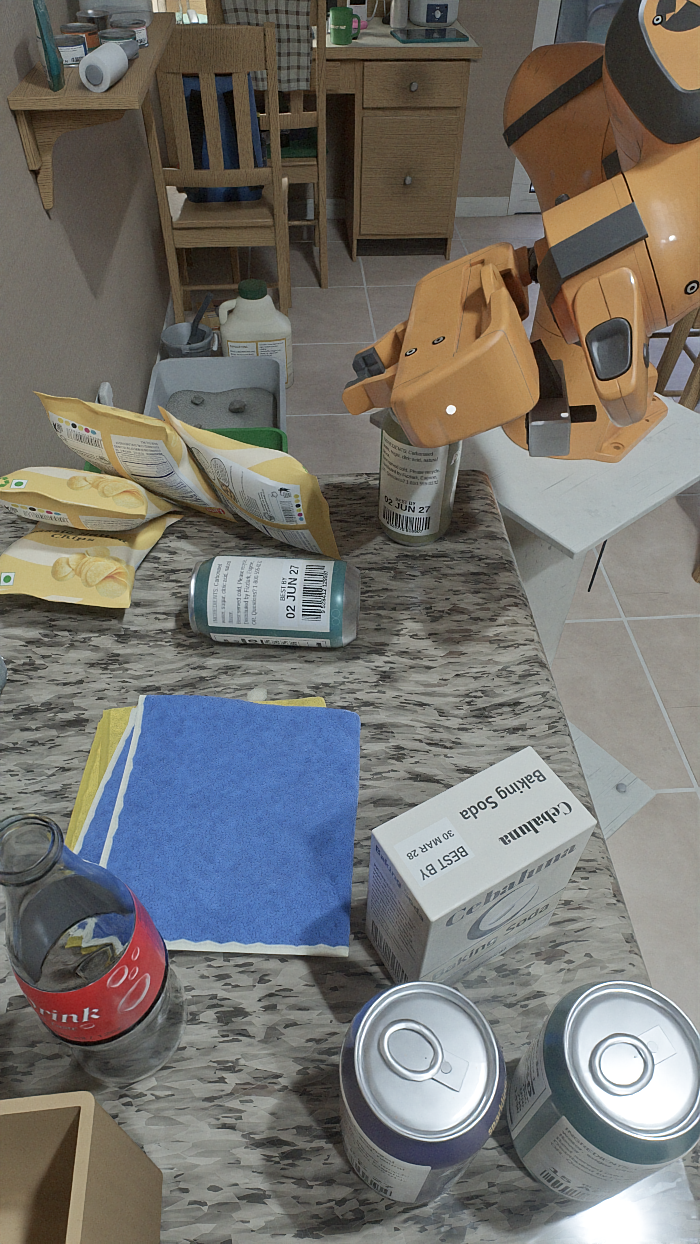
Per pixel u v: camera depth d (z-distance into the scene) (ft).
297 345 9.244
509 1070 1.315
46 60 4.178
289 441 7.865
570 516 2.817
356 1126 0.963
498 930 1.316
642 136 1.384
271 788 1.628
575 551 2.687
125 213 7.147
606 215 1.364
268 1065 1.316
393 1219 1.175
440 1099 0.944
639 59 1.328
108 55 4.237
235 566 1.847
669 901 4.614
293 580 1.820
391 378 1.565
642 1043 0.983
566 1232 1.167
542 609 3.642
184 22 9.697
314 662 1.930
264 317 7.947
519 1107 1.135
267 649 1.958
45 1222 1.158
